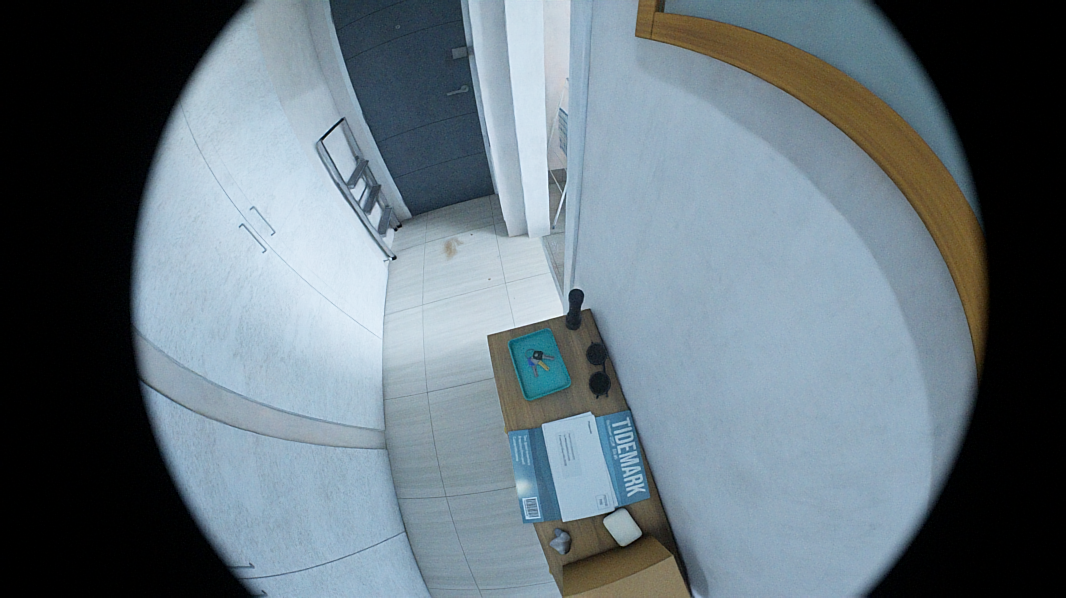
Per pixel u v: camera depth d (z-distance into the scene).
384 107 1.149
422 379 1.297
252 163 0.393
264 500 0.210
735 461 0.190
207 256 0.233
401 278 1.669
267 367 0.470
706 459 0.245
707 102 0.136
